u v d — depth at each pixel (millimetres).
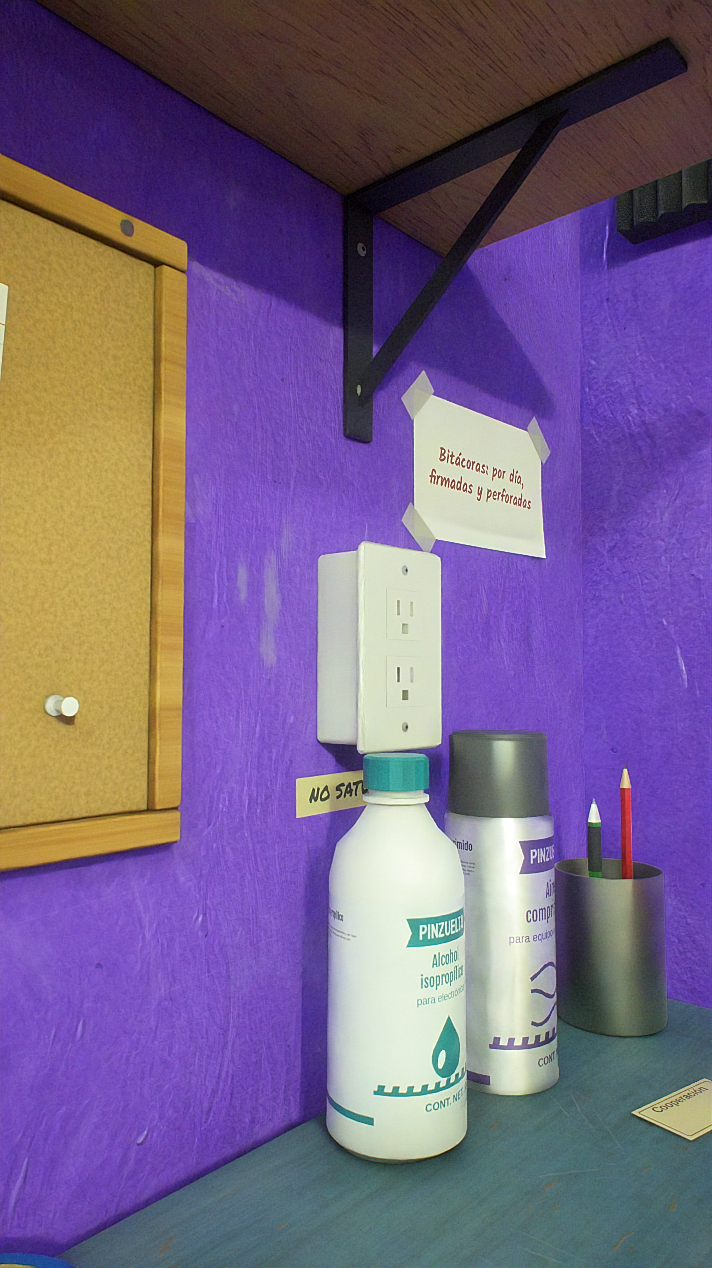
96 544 402
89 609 398
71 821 387
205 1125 454
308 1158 440
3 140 392
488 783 521
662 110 477
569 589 763
